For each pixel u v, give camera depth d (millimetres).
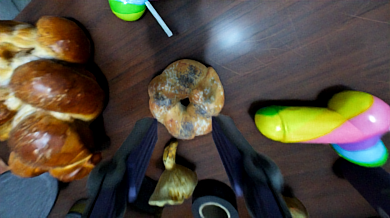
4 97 127
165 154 163
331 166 142
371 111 97
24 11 173
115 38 157
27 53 130
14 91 109
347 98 108
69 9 160
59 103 119
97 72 173
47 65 119
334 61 120
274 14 121
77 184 235
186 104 159
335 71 122
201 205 164
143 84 164
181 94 128
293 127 110
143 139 62
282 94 135
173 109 138
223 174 171
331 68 122
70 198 248
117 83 171
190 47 142
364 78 119
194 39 140
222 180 174
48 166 131
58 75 119
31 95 109
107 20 154
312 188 152
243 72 138
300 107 122
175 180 145
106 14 152
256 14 124
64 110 126
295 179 154
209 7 130
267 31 125
